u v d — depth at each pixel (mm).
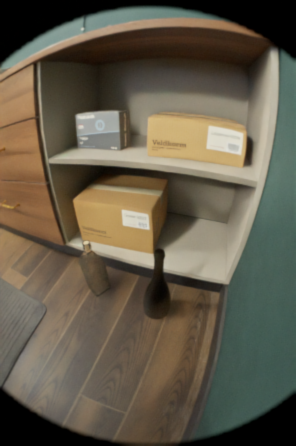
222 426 183
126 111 569
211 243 832
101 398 415
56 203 709
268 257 340
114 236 776
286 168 295
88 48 376
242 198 638
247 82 545
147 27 260
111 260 845
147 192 766
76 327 628
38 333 581
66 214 780
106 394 429
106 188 799
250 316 345
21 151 589
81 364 510
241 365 277
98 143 628
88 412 363
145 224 706
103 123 576
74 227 853
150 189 786
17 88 432
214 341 542
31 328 587
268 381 158
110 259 843
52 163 630
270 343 211
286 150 293
